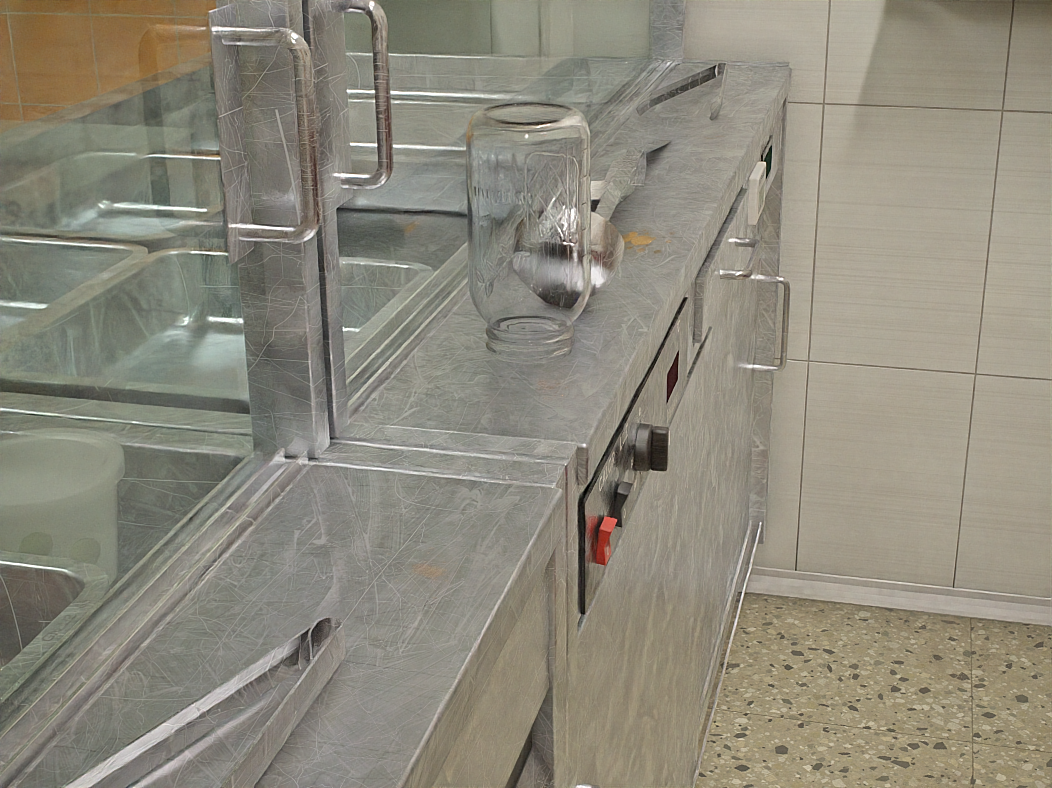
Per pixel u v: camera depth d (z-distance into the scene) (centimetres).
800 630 242.9
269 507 90.7
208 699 68.7
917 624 244.1
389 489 92.3
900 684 228.3
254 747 64.8
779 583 254.5
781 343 229.8
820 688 227.6
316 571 83.0
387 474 94.3
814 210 231.5
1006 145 221.0
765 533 250.4
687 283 135.5
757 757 211.9
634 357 112.7
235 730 69.3
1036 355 230.9
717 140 177.3
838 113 225.3
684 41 224.6
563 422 101.4
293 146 89.1
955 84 219.7
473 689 75.4
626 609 126.8
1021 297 228.4
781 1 221.6
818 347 239.1
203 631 77.3
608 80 224.1
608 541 108.6
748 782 206.7
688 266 135.2
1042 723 218.4
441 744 70.6
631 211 149.4
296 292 92.5
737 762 210.9
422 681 72.8
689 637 169.8
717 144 175.4
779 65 220.7
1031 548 242.3
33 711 70.0
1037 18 213.8
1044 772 207.8
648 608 138.6
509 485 92.6
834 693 226.3
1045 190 221.9
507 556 84.3
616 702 125.8
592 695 114.9
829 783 206.3
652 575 139.2
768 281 226.7
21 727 69.1
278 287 92.7
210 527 86.7
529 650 91.3
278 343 94.1
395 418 102.4
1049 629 242.1
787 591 253.5
